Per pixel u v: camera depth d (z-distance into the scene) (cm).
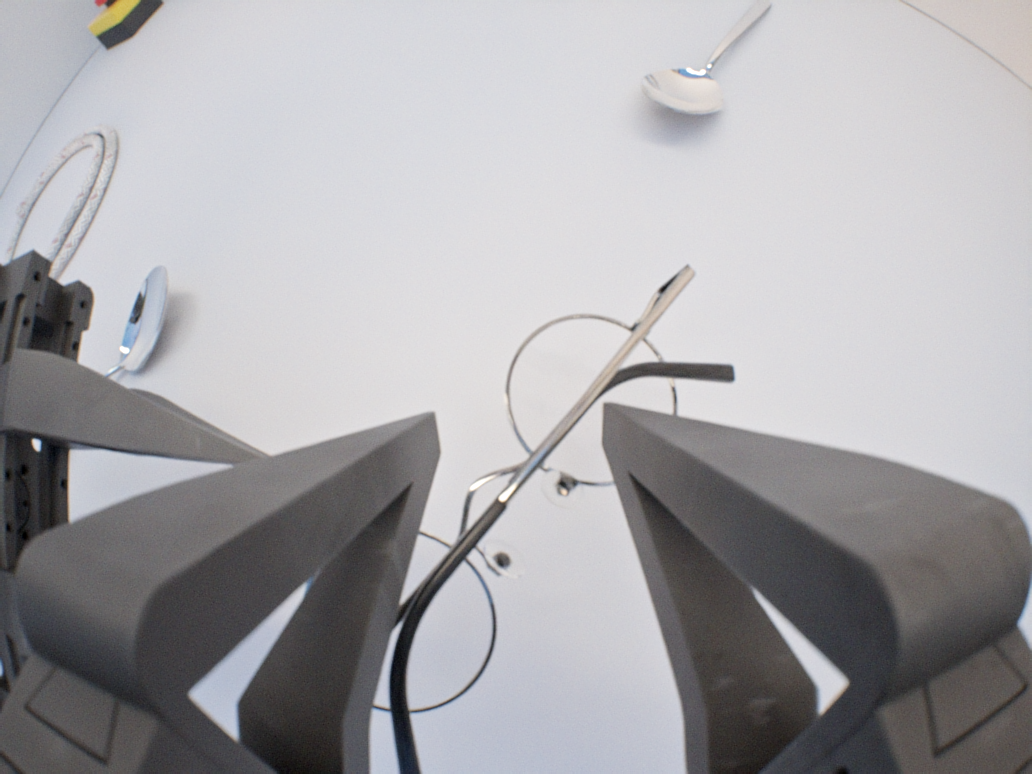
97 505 18.1
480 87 20.9
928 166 17.1
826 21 20.5
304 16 25.6
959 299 15.3
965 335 14.9
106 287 21.5
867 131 18.0
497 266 18.2
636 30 21.0
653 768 12.9
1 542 7.2
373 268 18.9
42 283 9.7
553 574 15.2
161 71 27.7
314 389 17.9
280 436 17.6
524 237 18.4
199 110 24.4
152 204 22.6
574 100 20.0
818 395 15.4
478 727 14.1
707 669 5.1
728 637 5.5
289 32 25.2
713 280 17.0
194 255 20.7
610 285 17.5
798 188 17.6
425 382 17.4
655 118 19.2
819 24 20.4
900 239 16.4
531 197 18.8
